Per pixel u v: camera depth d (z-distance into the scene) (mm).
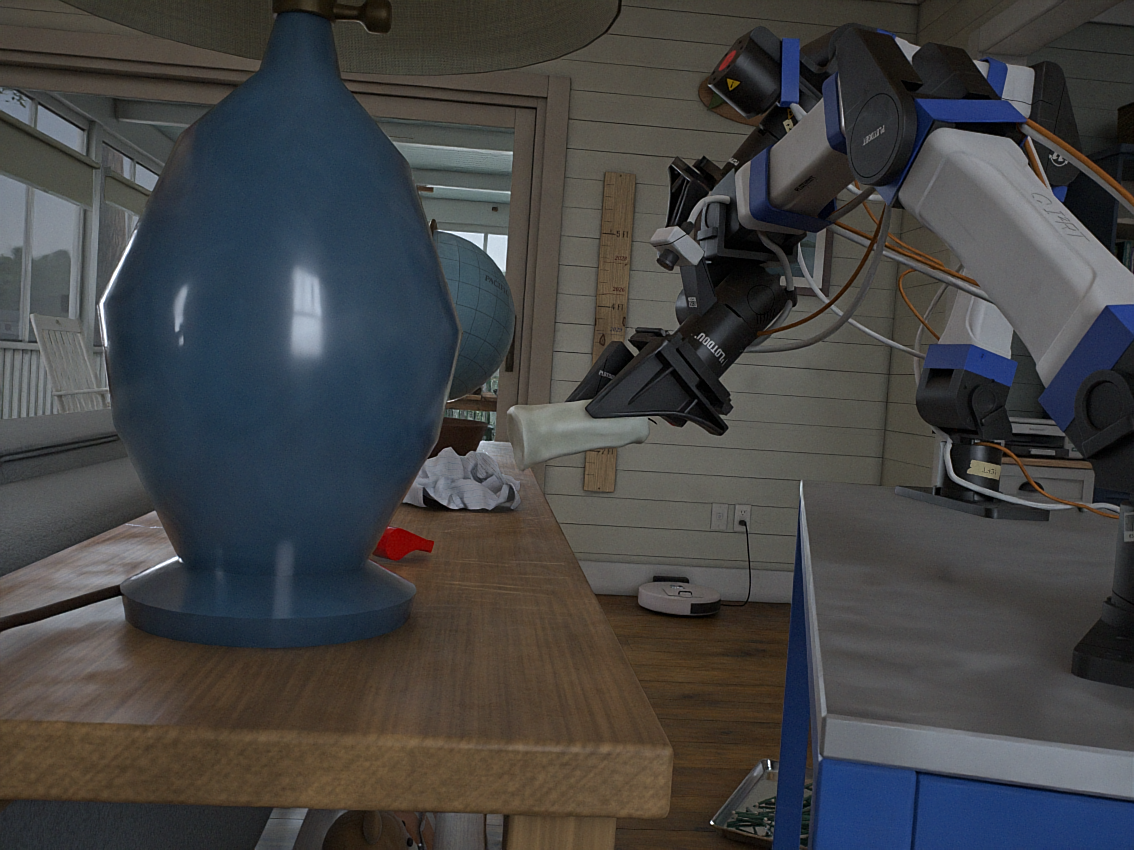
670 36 4415
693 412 903
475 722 420
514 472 1478
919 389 1136
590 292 4445
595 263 4440
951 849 361
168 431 496
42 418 1173
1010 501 1091
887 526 910
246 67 4261
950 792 360
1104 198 4248
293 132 510
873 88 694
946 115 657
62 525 810
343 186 512
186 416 492
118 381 513
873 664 439
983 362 1085
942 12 4252
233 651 498
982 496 1101
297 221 496
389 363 512
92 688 431
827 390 4553
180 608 508
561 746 405
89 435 1179
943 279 853
